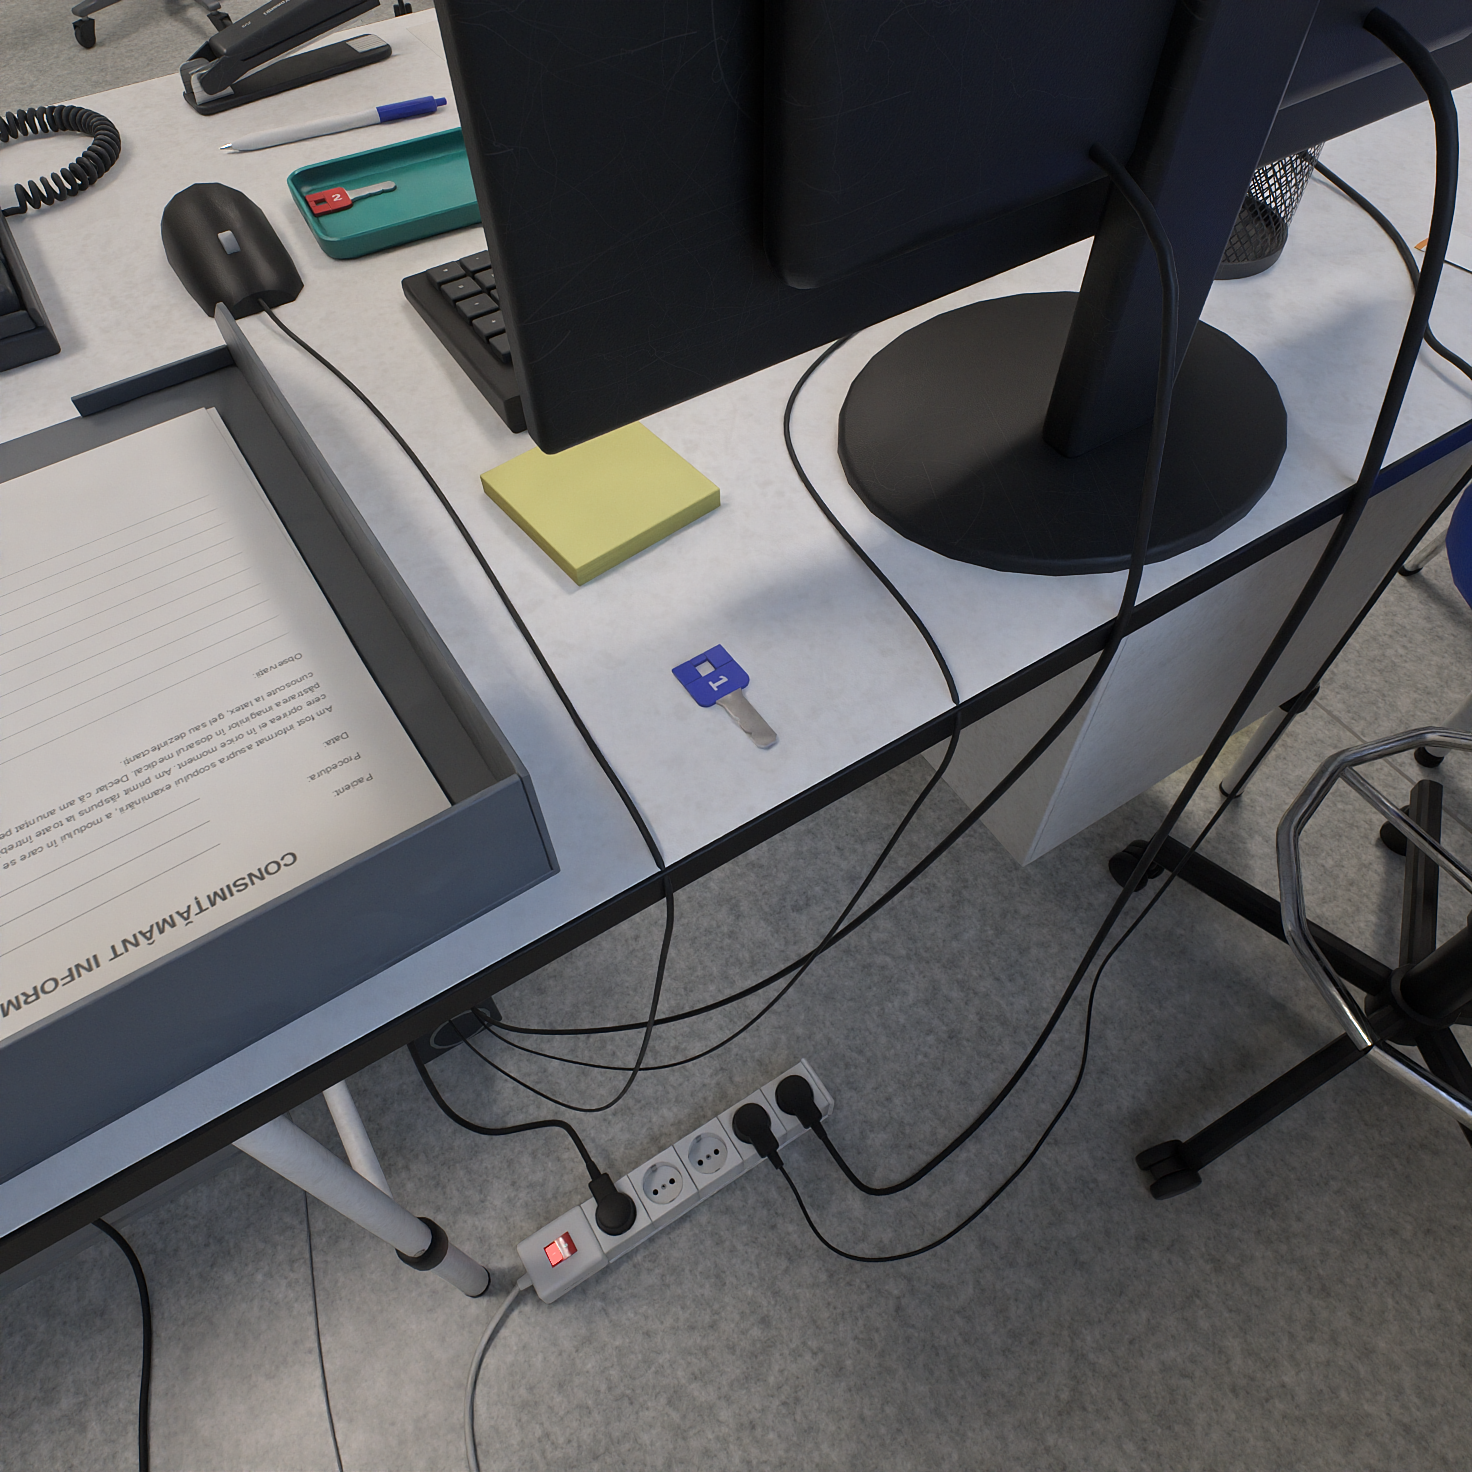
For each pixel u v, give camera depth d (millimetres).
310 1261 1030
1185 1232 1036
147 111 691
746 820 372
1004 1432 943
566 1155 1086
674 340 342
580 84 268
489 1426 951
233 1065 324
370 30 759
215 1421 956
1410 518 913
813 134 288
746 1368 975
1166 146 351
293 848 359
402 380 521
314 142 663
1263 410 484
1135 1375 967
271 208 617
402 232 585
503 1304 995
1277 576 828
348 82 711
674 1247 1035
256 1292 1017
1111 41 320
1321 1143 1083
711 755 388
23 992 330
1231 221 398
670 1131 1099
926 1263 1023
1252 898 1125
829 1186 1065
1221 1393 958
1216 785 1336
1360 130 653
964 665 411
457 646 420
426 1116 1111
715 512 463
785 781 381
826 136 289
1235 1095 1112
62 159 655
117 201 625
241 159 652
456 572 444
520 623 424
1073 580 436
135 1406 964
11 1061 270
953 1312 999
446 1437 947
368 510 467
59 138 671
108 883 352
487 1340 983
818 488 471
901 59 284
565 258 300
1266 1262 1020
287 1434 950
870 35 274
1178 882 1257
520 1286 1000
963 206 334
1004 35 297
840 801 1330
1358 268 566
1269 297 551
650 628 424
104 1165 307
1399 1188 1057
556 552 438
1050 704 851
